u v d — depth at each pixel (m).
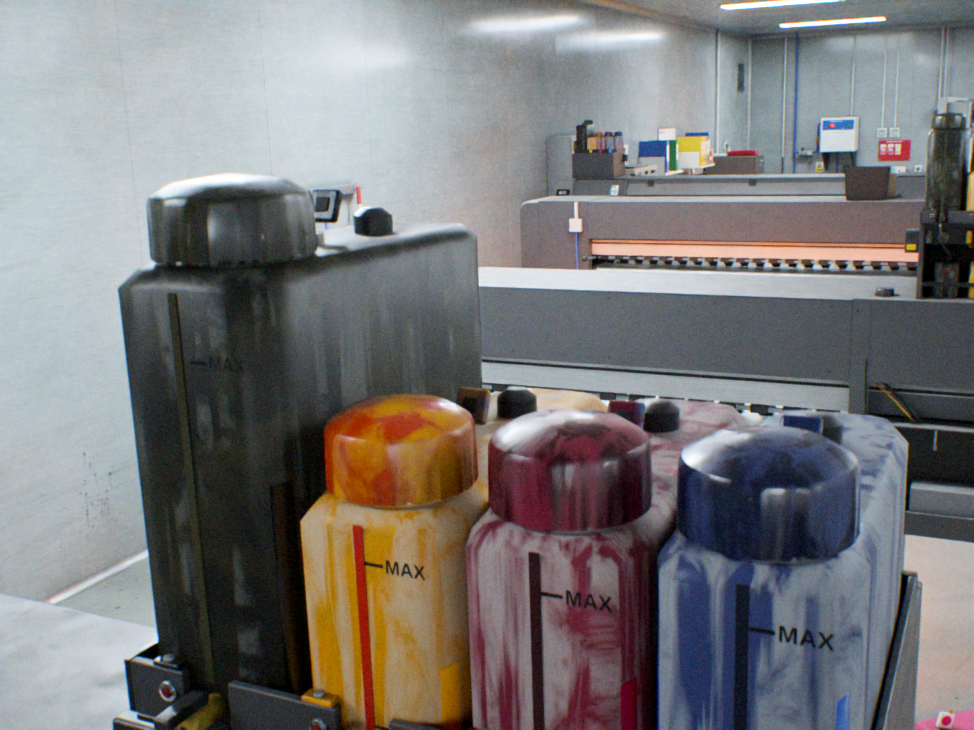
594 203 5.989
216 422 0.464
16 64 4.028
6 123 4.006
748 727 0.385
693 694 0.392
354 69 6.081
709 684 0.388
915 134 14.227
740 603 0.376
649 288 2.926
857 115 14.487
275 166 5.487
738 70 14.579
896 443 0.516
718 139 13.693
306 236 0.480
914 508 2.701
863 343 2.652
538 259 6.208
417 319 0.560
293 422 0.470
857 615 0.378
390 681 0.453
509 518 0.419
